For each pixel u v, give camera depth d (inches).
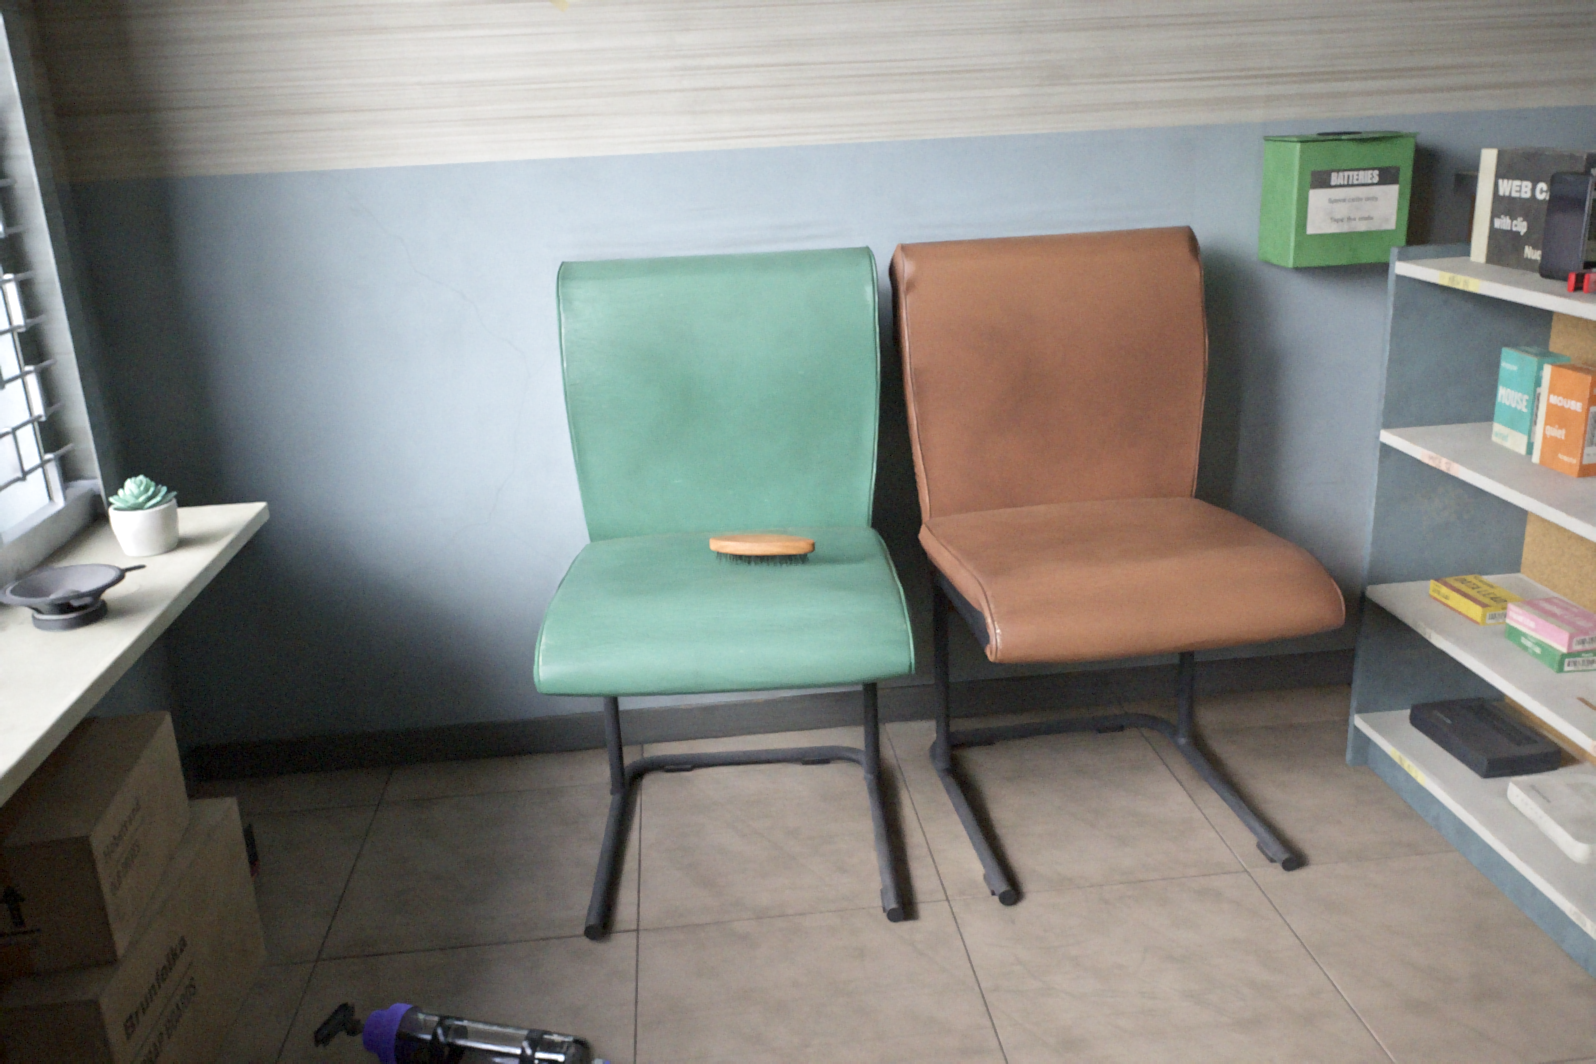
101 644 60.37
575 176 86.68
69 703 54.35
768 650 68.81
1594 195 69.68
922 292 85.04
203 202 84.95
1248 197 91.39
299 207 85.60
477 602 94.76
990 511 87.31
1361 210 87.11
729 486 85.39
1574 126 92.11
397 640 95.03
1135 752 94.29
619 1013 69.91
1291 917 75.07
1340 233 87.46
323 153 84.77
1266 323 94.22
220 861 69.94
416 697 96.48
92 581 64.22
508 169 86.15
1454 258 80.33
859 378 84.26
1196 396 87.88
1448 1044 64.80
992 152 88.81
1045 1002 69.12
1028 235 87.25
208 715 95.35
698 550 82.30
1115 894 77.98
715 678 68.77
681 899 79.55
